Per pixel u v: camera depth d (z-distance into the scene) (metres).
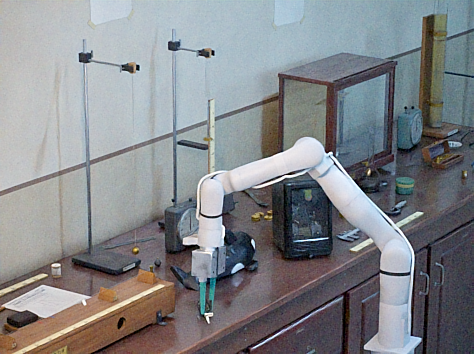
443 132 6.286
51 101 4.649
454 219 5.467
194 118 5.304
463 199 5.467
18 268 4.670
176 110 5.205
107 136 4.913
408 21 6.501
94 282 4.618
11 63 4.466
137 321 4.218
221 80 5.399
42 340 3.916
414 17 6.540
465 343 5.731
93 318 4.064
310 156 4.267
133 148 5.042
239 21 5.423
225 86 5.428
